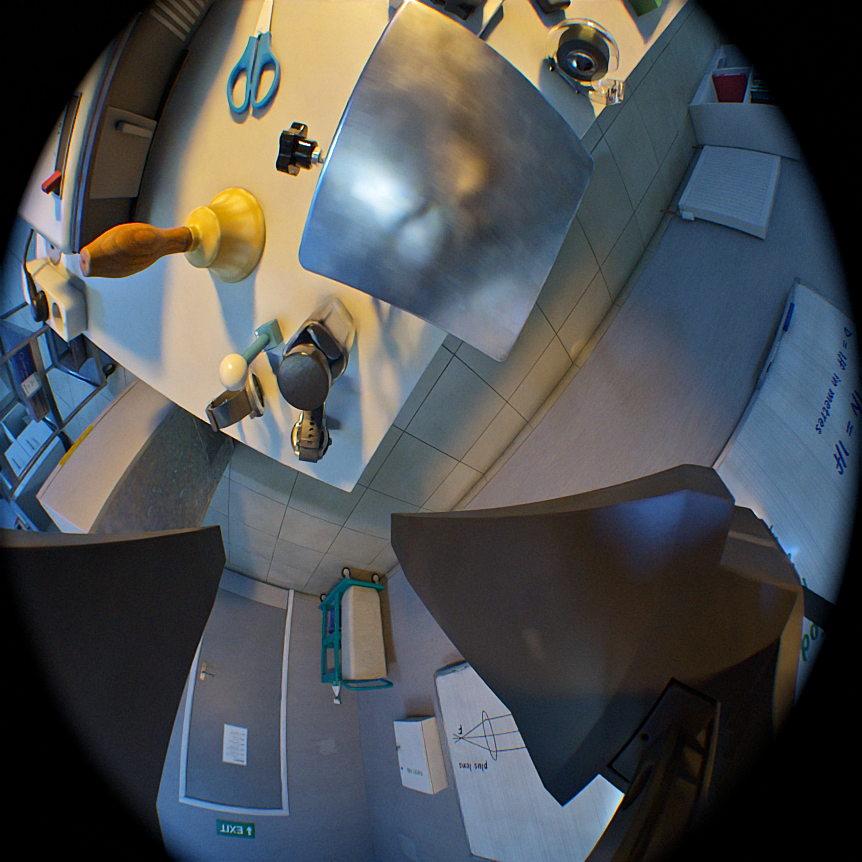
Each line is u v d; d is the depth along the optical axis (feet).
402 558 0.210
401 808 2.311
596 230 2.737
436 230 0.232
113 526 0.807
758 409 0.948
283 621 6.083
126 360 0.490
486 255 0.255
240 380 0.450
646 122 1.485
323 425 0.873
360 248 0.227
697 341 1.933
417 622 5.145
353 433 0.966
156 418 1.596
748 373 1.127
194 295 0.520
